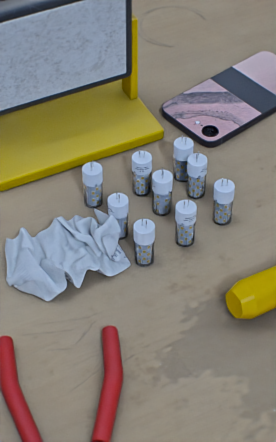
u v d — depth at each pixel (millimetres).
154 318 749
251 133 902
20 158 861
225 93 931
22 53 810
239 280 776
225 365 718
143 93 944
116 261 783
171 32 1017
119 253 779
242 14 1041
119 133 884
